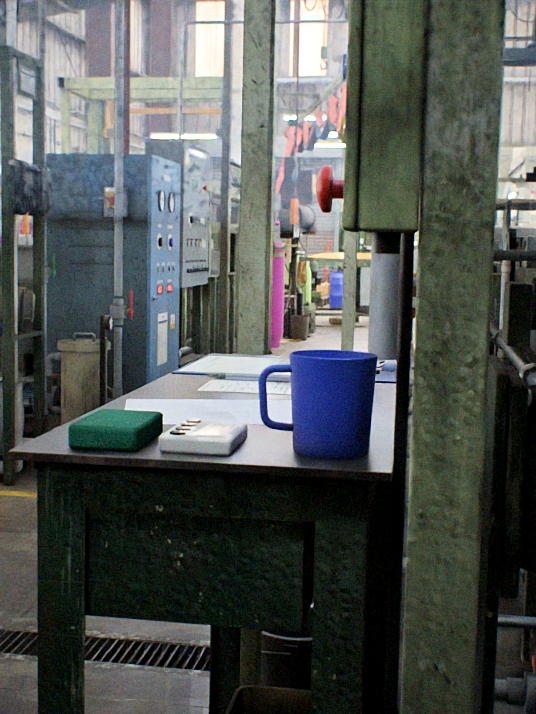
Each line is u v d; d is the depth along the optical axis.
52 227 5.390
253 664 1.938
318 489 0.884
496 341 2.515
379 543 1.713
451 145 0.807
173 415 1.108
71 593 0.931
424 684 0.856
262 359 1.636
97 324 5.406
